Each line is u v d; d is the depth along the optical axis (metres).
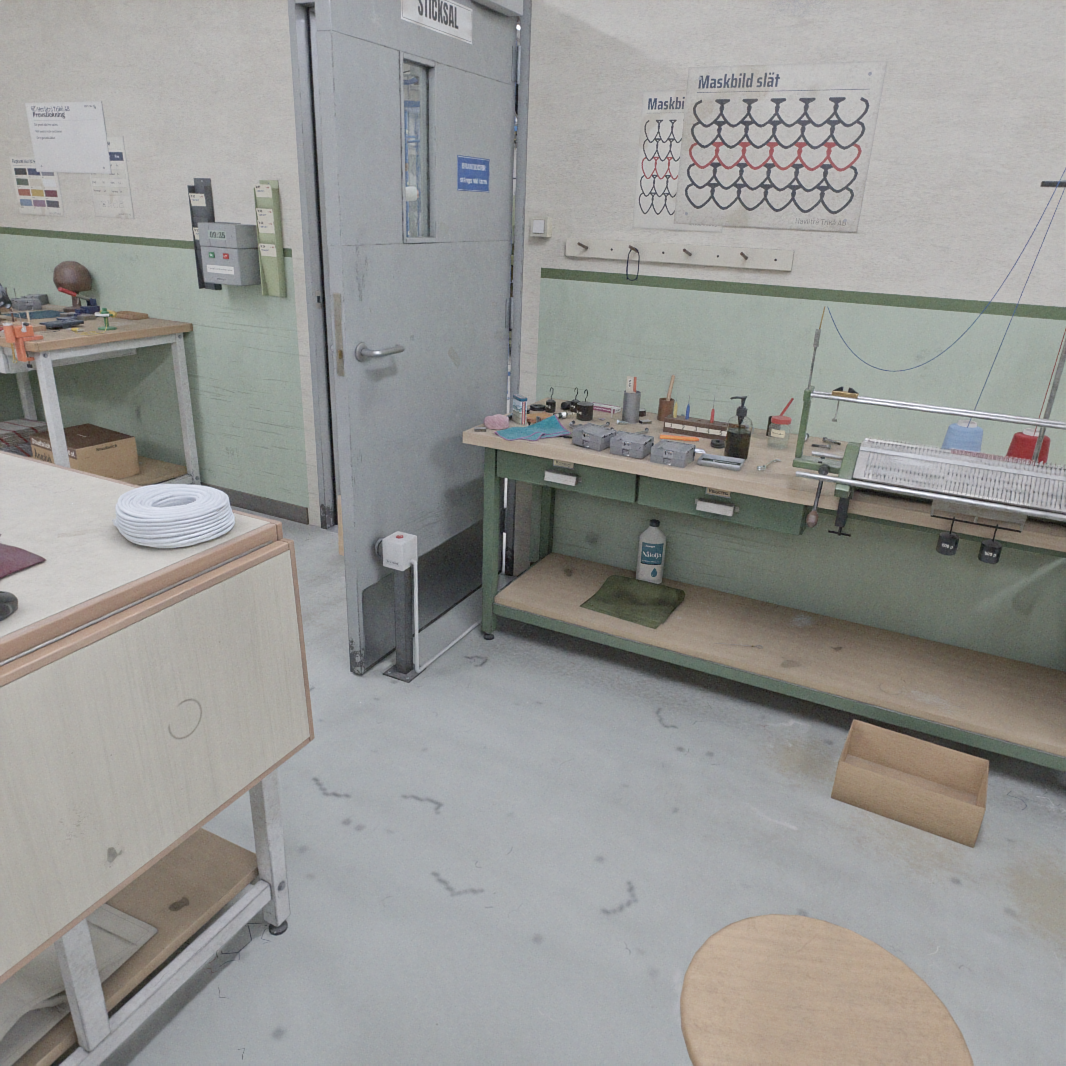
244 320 3.556
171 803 1.224
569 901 1.778
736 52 2.372
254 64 3.121
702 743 2.328
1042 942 1.726
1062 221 2.153
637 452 2.290
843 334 2.482
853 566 2.693
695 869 1.880
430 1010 1.526
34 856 1.033
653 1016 1.532
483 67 2.497
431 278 2.477
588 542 3.124
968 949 1.702
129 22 3.326
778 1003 0.977
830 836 1.997
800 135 2.360
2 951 1.016
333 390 3.544
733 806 2.085
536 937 1.687
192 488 1.346
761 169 2.435
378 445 2.407
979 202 2.222
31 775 1.011
